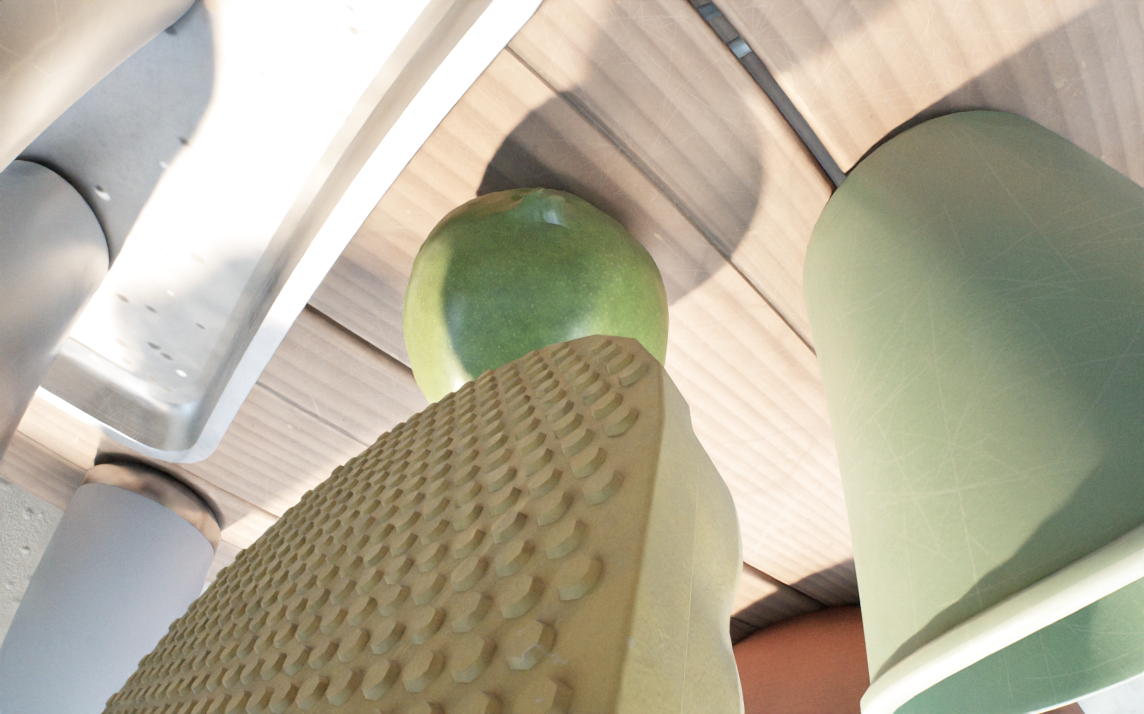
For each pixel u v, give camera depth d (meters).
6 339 0.106
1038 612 0.056
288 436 0.224
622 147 0.141
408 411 0.212
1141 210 0.081
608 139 0.140
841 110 0.133
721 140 0.139
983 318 0.086
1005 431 0.074
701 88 0.130
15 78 0.052
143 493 0.228
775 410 0.212
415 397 0.207
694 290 0.173
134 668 0.190
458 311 0.113
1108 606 0.121
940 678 0.070
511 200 0.122
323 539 0.067
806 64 0.125
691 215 0.155
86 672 0.172
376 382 0.201
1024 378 0.075
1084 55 0.115
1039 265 0.082
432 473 0.063
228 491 0.258
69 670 0.167
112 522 0.212
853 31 0.118
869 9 0.114
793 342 0.188
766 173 0.146
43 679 0.159
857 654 0.277
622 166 0.145
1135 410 0.059
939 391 0.089
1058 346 0.072
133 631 0.196
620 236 0.124
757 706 0.273
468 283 0.113
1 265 0.107
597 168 0.145
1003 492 0.070
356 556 0.055
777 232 0.158
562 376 0.067
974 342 0.086
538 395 0.065
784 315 0.180
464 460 0.061
